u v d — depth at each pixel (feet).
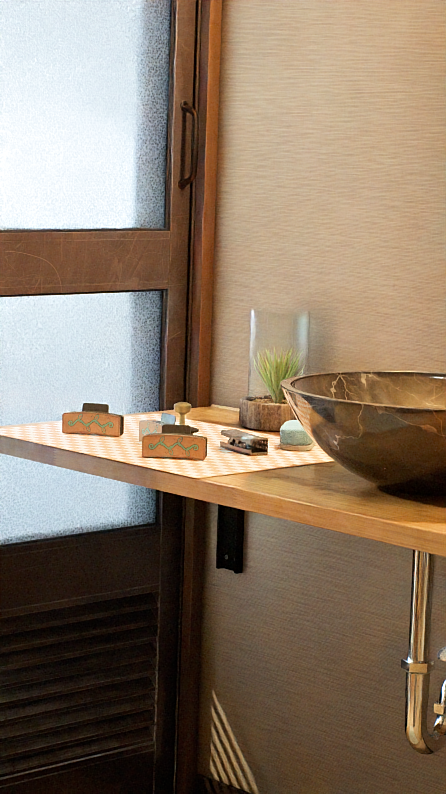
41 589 11.211
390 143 10.609
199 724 12.022
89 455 9.881
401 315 10.631
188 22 11.445
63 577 11.309
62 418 10.481
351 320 10.898
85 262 11.147
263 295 11.384
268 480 9.328
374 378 9.812
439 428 8.585
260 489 9.087
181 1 11.391
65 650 11.416
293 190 11.155
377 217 10.710
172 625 11.920
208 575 11.877
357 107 10.764
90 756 11.620
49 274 10.985
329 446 8.975
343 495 9.008
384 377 9.829
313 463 9.819
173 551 11.855
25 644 11.190
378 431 8.672
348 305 10.907
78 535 11.376
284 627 11.434
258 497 9.019
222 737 11.880
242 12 11.359
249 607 11.636
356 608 11.011
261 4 11.244
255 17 11.285
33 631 11.282
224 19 11.470
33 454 10.207
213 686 11.909
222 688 11.852
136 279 11.415
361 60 10.721
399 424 8.608
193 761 12.017
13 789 11.245
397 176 10.588
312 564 11.237
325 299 11.030
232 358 11.604
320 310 11.063
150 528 11.715
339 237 10.923
